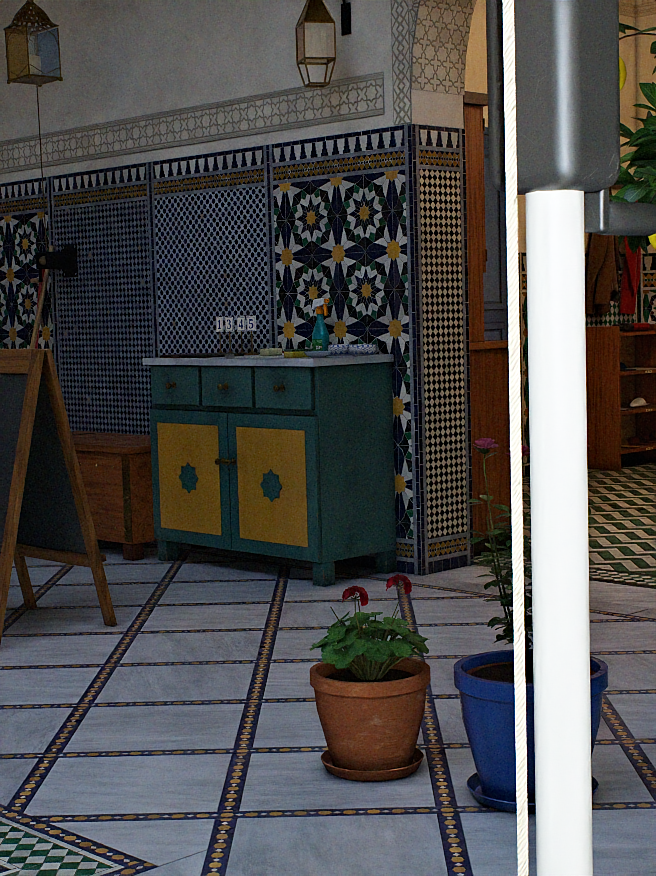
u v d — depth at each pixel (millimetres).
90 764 3480
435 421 5823
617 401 9187
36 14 6390
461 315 5903
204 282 6597
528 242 983
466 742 3573
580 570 990
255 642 4717
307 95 6047
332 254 6017
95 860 2865
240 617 5111
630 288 9623
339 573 5908
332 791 3238
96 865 2839
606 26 956
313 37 5690
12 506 4740
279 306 6264
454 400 5895
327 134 5988
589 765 1007
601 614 4994
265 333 6339
